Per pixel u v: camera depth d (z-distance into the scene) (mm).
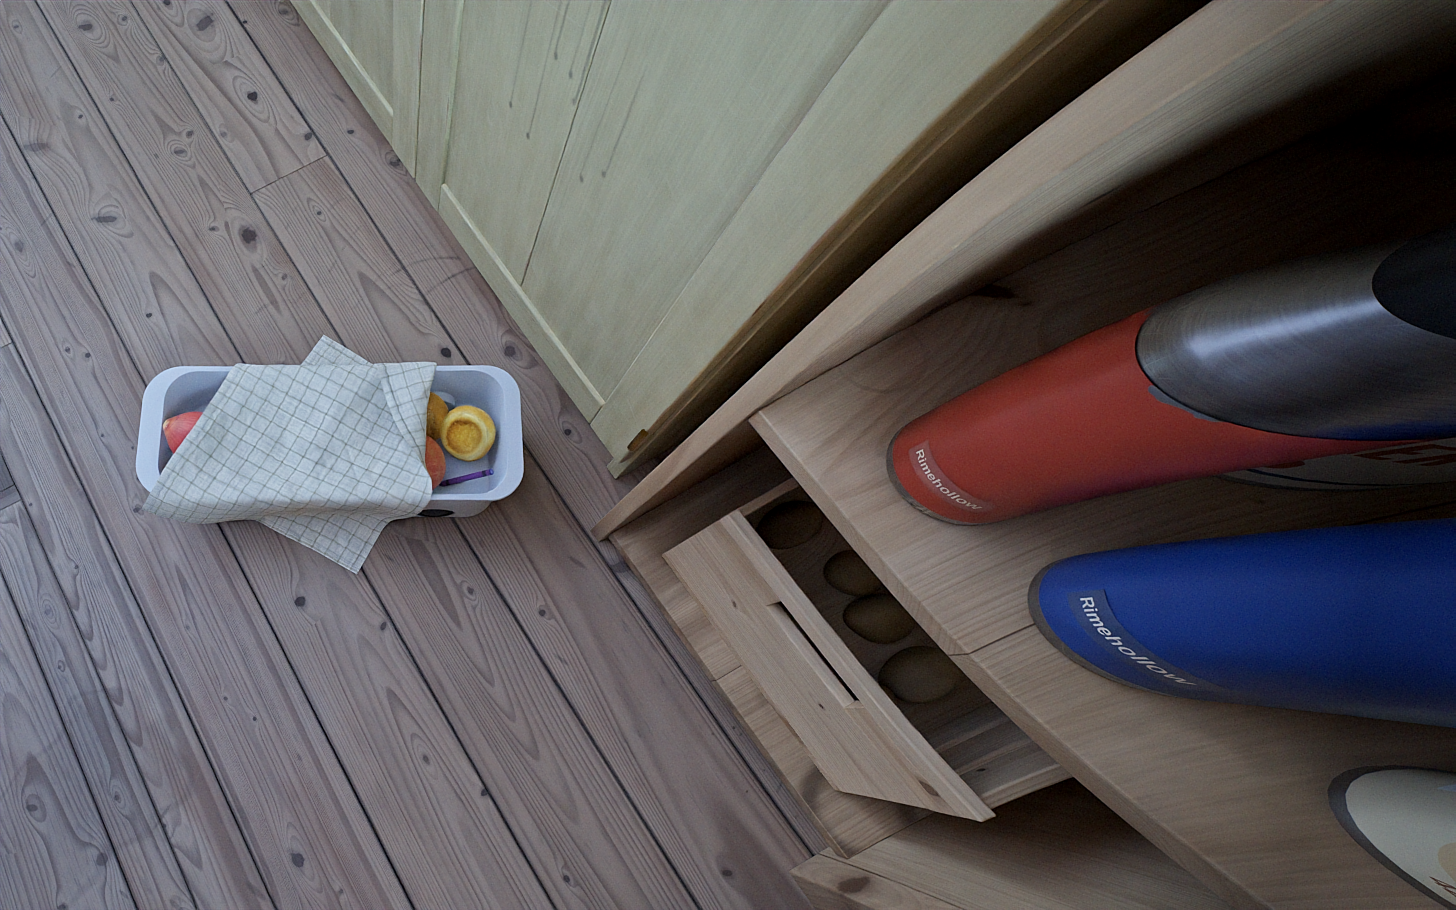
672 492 923
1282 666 464
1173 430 427
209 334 1173
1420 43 468
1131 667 517
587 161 739
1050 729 533
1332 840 520
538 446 1090
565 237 841
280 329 1169
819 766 895
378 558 1052
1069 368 454
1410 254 381
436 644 1013
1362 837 518
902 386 609
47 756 996
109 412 1141
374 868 936
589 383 955
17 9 1387
